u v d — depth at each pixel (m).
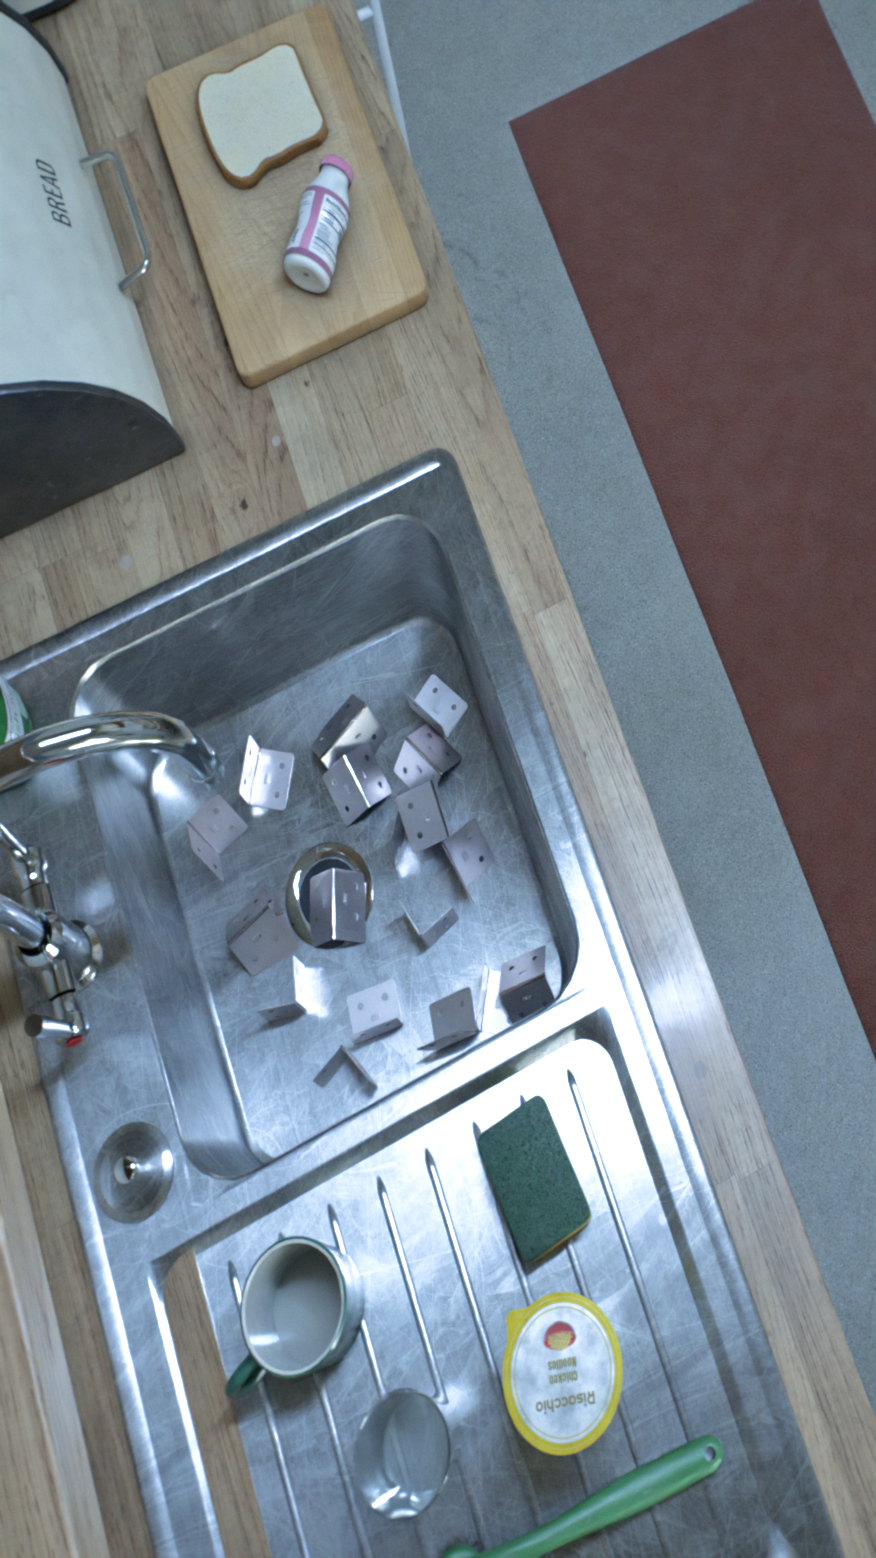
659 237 2.506
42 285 1.301
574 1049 1.268
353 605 1.477
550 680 1.348
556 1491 1.181
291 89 1.469
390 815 1.494
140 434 1.357
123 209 1.477
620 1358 1.103
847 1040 2.168
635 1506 1.156
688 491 2.388
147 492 1.399
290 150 1.453
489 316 2.478
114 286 1.391
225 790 1.502
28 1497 0.674
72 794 1.323
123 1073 1.261
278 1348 1.185
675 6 2.630
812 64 2.590
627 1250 1.223
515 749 1.330
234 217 1.448
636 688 2.309
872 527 2.368
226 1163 1.314
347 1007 1.445
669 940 1.286
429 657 1.536
